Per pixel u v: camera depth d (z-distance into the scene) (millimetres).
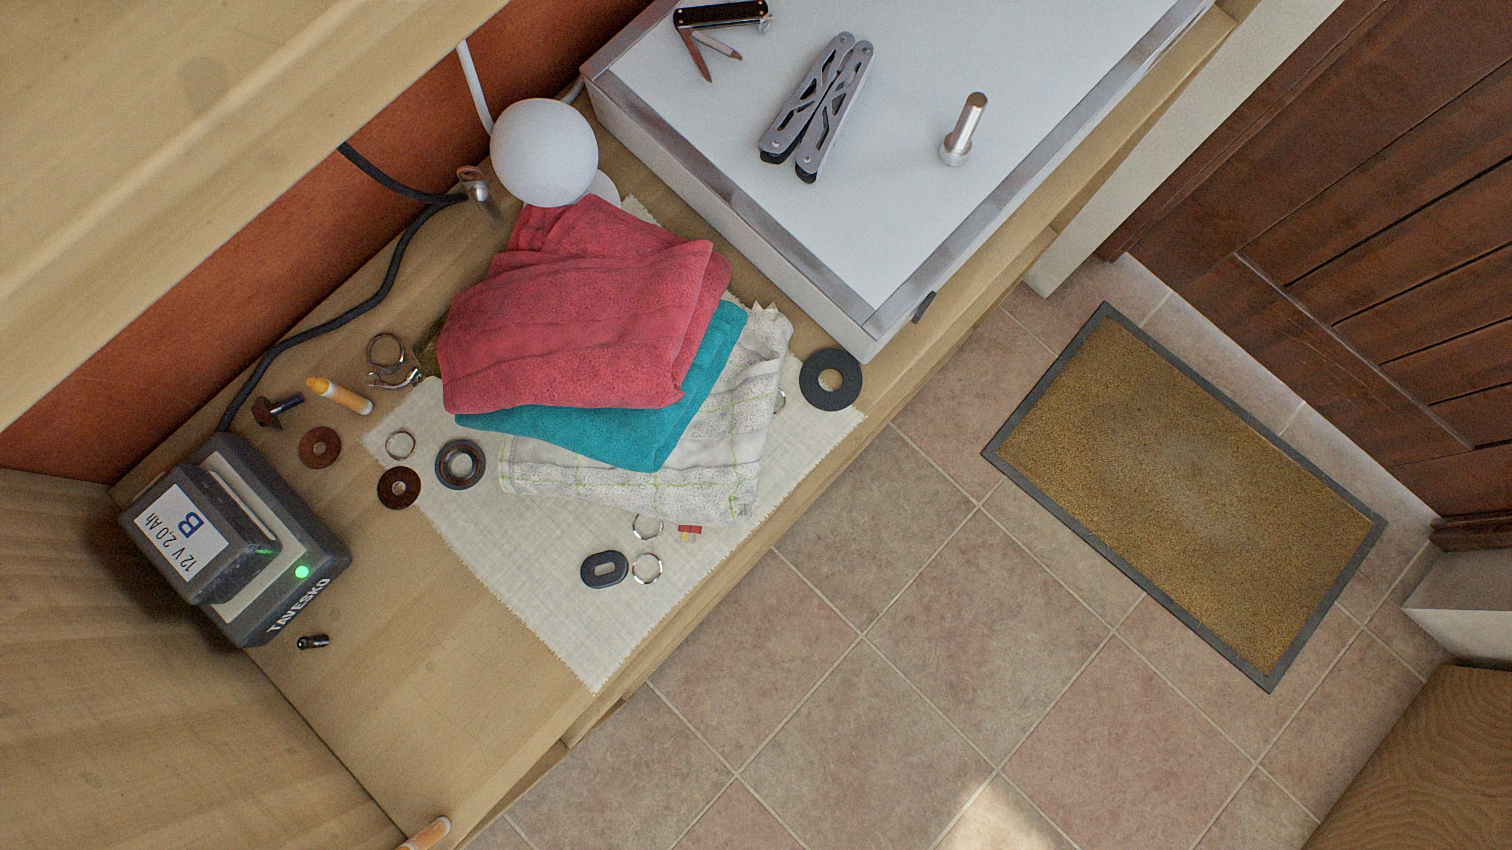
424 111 537
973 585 1381
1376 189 1046
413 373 559
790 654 1356
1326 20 889
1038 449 1419
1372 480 1421
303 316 591
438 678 523
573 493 517
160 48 121
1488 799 1101
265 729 479
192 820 380
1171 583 1373
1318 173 1081
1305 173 1096
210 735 437
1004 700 1343
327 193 524
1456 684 1295
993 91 539
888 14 550
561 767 1318
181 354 527
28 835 310
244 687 496
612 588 535
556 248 539
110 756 372
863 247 515
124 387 511
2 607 392
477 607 532
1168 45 574
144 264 128
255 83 120
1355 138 1007
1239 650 1352
